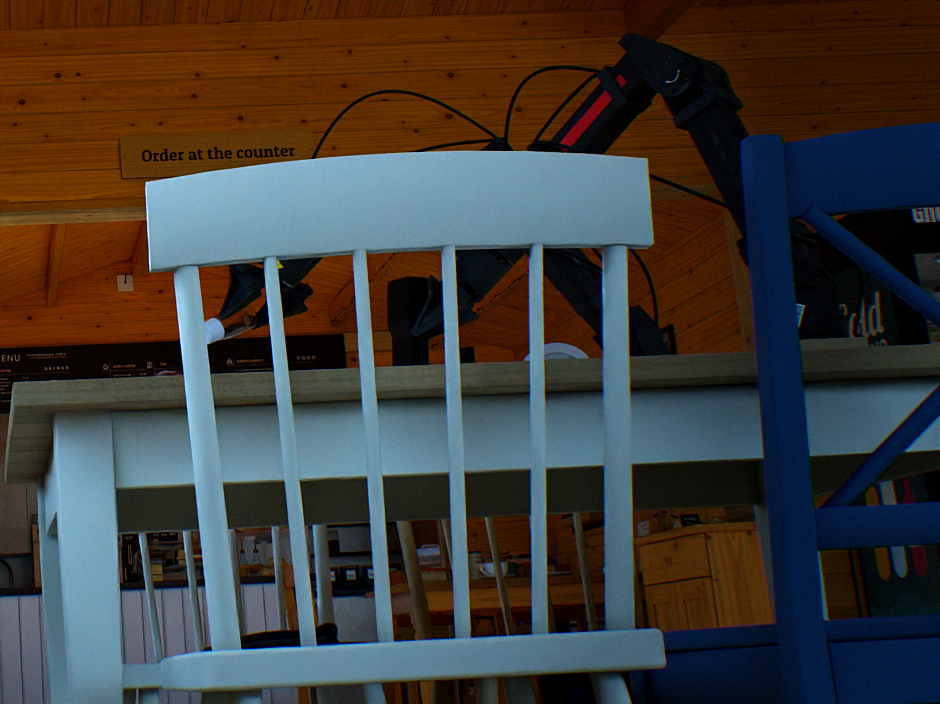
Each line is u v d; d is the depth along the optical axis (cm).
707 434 197.2
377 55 651.7
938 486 552.9
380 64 650.8
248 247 155.6
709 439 197.1
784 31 659.8
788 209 158.0
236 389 190.9
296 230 155.5
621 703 153.4
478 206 155.8
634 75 223.6
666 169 643.6
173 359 955.1
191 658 153.9
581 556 297.6
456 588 154.9
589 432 196.7
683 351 730.9
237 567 292.5
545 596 154.9
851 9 663.2
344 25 654.5
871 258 157.2
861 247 157.2
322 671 152.1
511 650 152.6
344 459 194.6
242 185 156.1
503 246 156.9
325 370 191.9
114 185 634.8
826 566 606.8
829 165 158.1
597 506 257.1
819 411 198.5
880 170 157.9
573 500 257.2
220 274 971.6
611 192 156.7
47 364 952.1
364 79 649.0
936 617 158.1
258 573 932.4
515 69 652.1
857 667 153.6
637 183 157.0
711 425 197.5
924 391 199.7
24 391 189.8
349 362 963.1
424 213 155.6
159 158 636.2
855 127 650.5
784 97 652.7
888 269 157.2
